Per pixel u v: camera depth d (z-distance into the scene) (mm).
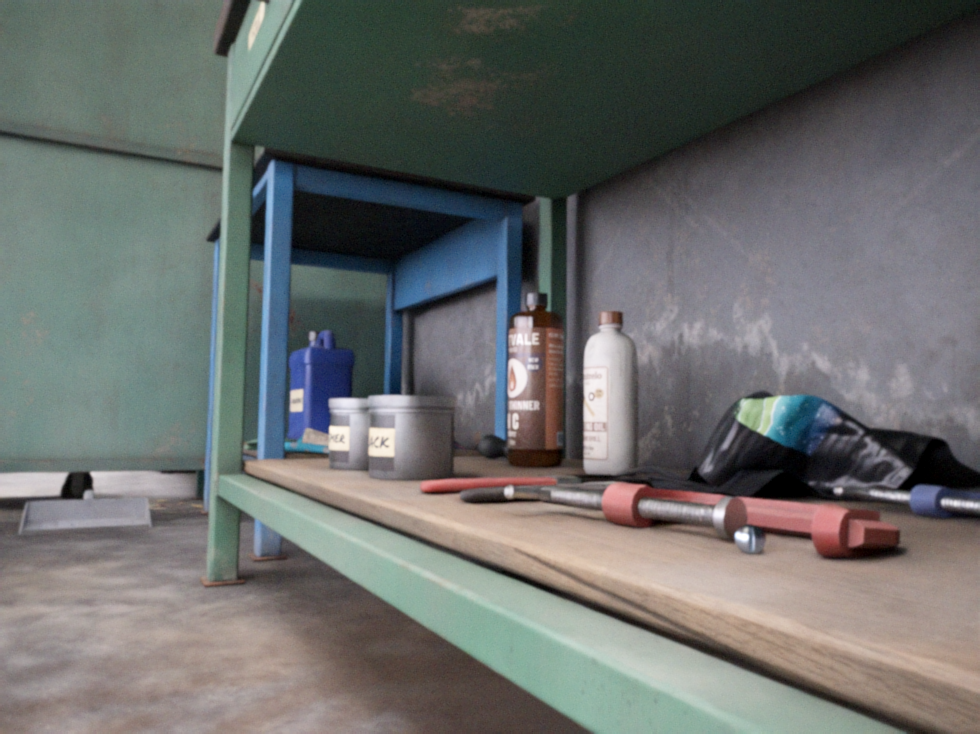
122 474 3110
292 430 1861
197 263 2074
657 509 442
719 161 1128
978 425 780
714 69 879
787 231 1009
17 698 641
